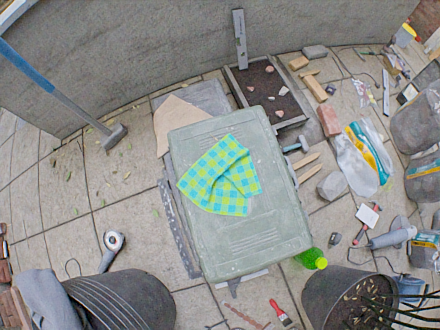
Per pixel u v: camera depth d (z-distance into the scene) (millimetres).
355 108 1148
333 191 905
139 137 1066
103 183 984
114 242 799
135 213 943
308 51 1203
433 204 951
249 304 819
